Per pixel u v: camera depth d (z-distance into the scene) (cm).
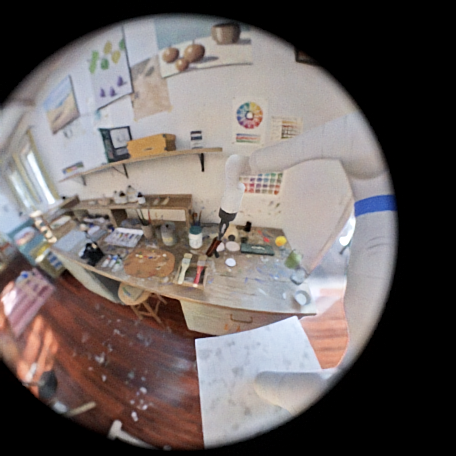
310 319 91.1
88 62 46.6
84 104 71.1
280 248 69.9
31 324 107.0
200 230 79.0
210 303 54.0
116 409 53.7
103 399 59.0
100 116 76.6
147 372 81.9
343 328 68.6
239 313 53.7
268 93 44.3
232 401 21.5
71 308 134.9
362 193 10.4
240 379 26.5
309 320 90.7
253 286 56.9
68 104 70.3
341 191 56.5
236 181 37.1
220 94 53.0
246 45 29.9
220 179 86.2
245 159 33.4
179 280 61.7
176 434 40.2
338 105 30.7
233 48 32.9
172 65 46.0
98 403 55.4
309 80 30.6
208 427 16.4
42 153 116.4
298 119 46.2
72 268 111.2
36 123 88.7
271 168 25.1
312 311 39.0
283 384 14.1
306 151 15.1
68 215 168.0
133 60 47.0
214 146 73.7
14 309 119.6
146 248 90.8
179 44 36.8
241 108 54.4
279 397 13.0
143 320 124.5
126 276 71.7
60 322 116.9
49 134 95.9
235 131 63.8
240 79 44.3
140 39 37.0
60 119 80.7
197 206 105.6
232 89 49.3
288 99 42.1
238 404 20.4
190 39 33.9
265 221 93.7
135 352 96.9
